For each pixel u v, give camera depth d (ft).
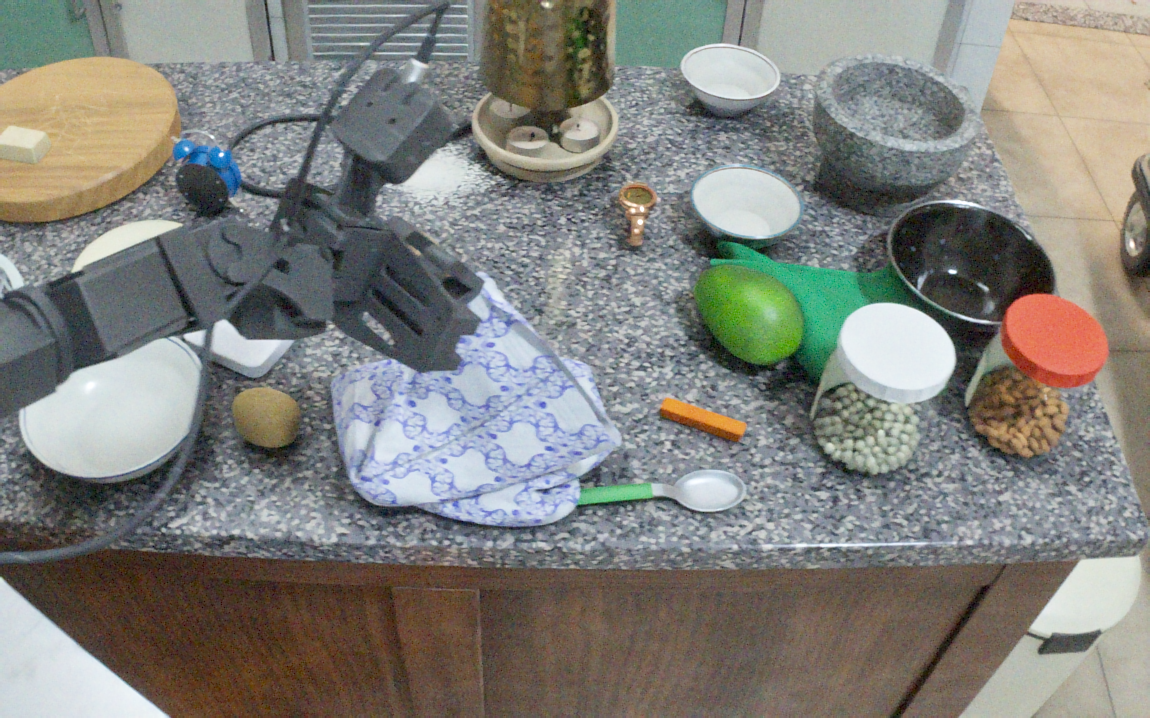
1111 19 9.719
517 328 2.331
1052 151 8.150
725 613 2.946
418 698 3.289
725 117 3.660
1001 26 7.502
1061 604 4.033
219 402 2.755
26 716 2.233
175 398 2.711
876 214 3.331
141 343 1.440
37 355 1.370
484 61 3.188
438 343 1.867
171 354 2.713
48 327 1.426
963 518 2.583
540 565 2.564
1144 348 6.718
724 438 2.736
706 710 3.432
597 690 3.305
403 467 2.440
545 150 3.352
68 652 2.353
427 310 1.882
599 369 2.878
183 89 3.694
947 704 3.406
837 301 2.942
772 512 2.587
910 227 3.113
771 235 3.059
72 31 7.459
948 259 3.174
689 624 2.989
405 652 3.054
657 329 2.982
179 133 3.490
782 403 2.819
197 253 1.590
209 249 1.636
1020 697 4.441
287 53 7.726
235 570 2.735
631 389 2.835
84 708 2.261
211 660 3.198
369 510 2.554
